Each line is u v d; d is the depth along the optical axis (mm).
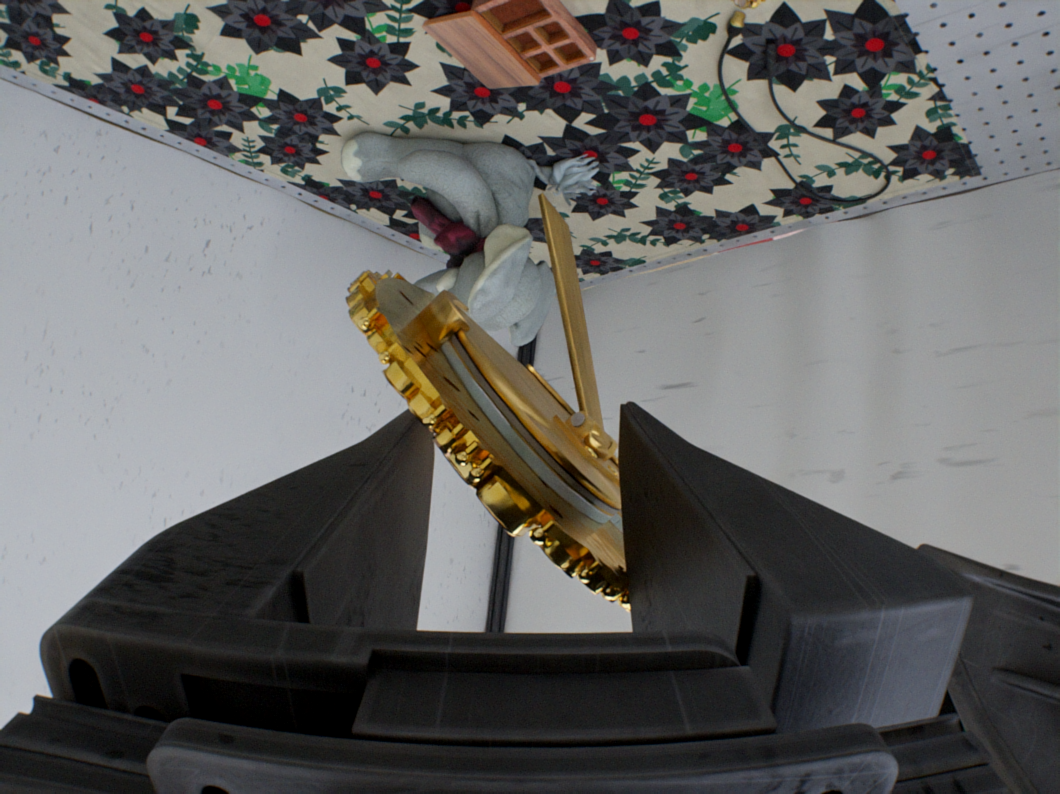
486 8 501
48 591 604
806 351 764
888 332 695
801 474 730
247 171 809
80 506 644
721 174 717
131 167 721
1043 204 576
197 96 654
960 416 613
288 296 856
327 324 887
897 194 688
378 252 957
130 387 699
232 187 813
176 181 757
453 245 688
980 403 599
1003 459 566
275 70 613
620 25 523
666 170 726
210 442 759
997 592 132
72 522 635
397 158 697
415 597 112
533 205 836
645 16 508
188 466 738
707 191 755
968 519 580
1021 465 549
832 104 570
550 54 548
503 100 641
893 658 55
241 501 77
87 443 659
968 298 632
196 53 584
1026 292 579
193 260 769
